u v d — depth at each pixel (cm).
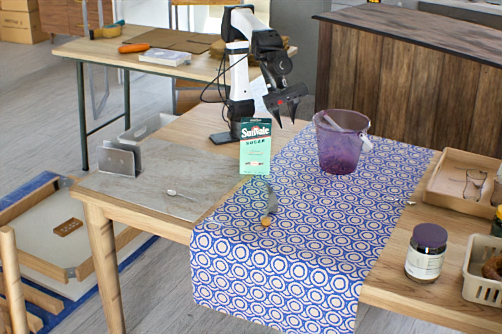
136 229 274.1
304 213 160.7
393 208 162.7
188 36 308.5
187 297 241.7
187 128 209.5
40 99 437.4
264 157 176.3
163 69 264.9
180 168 183.0
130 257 264.9
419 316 136.5
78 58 287.9
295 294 143.4
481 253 138.3
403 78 277.5
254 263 146.1
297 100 163.9
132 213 162.3
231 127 200.0
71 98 437.7
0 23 578.8
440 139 274.3
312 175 179.3
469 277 123.1
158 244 274.5
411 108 280.3
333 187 172.9
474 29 288.0
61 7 534.7
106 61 279.6
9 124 397.0
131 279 251.8
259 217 159.1
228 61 272.9
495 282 120.9
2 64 517.8
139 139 331.5
